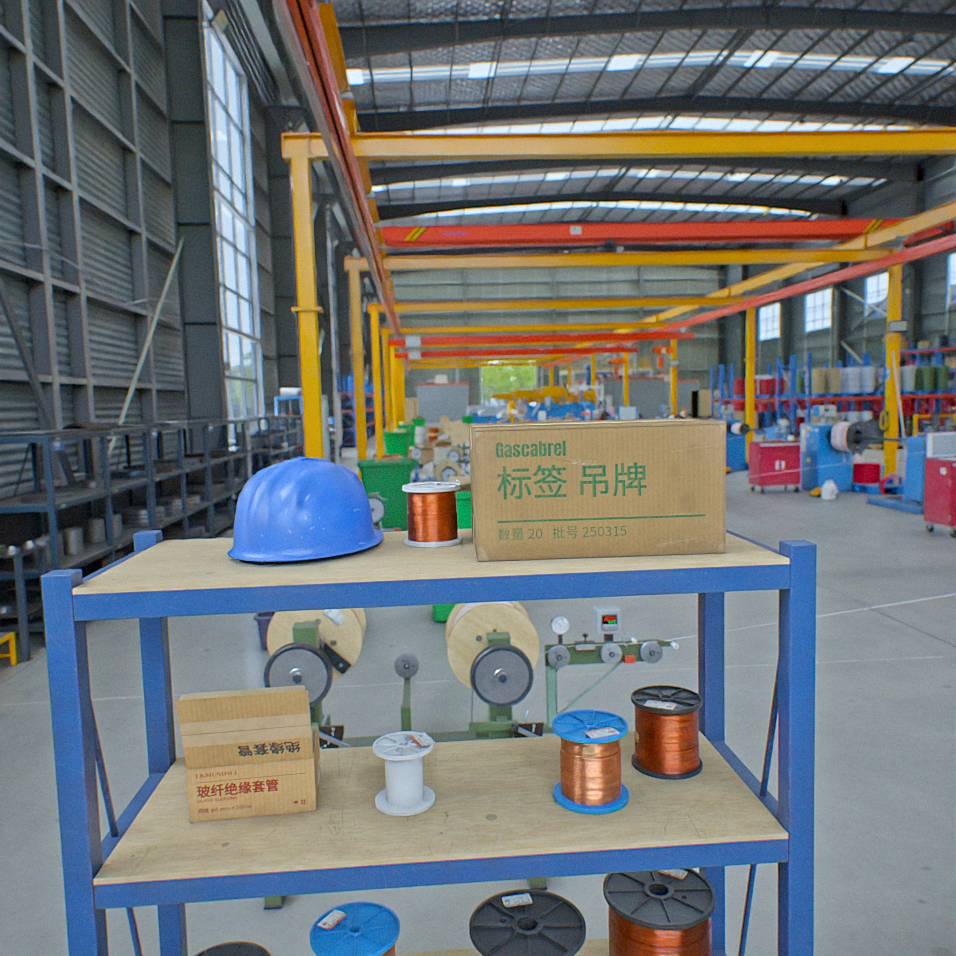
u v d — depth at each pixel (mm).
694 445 1219
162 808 1359
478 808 1327
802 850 1233
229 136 18289
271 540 1234
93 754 1176
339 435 11795
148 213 12517
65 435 6043
